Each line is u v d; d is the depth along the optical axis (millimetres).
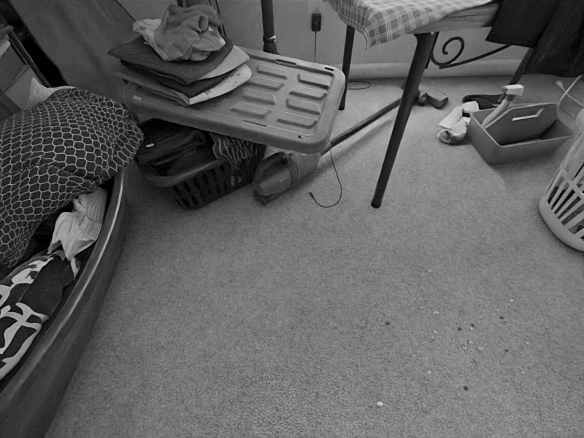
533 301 1081
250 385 946
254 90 1193
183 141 1110
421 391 927
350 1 839
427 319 1051
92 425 898
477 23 770
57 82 1748
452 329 1030
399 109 972
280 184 1314
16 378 618
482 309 1067
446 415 891
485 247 1210
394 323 1045
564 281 1122
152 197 1399
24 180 719
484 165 1470
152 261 1206
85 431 890
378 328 1036
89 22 1378
